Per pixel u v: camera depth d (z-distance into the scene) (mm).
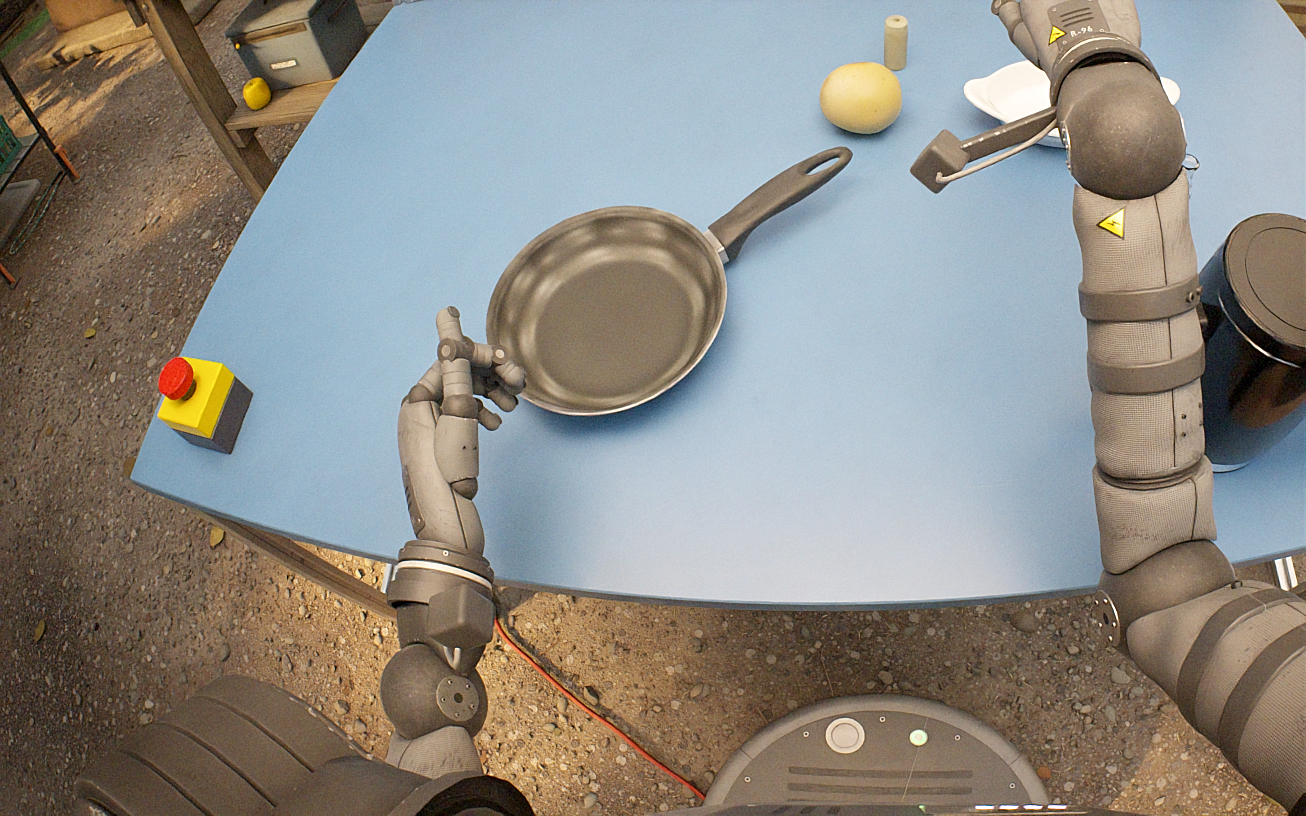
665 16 902
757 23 885
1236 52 859
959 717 750
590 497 478
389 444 493
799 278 619
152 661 762
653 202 679
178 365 436
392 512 453
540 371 542
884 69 713
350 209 672
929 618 1028
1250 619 251
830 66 822
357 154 734
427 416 366
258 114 1400
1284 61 850
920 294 607
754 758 710
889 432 521
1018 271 623
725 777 691
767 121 757
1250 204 675
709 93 791
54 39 2501
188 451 457
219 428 453
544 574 435
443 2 965
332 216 665
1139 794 802
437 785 109
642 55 844
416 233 650
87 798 58
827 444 514
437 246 639
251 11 1366
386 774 114
